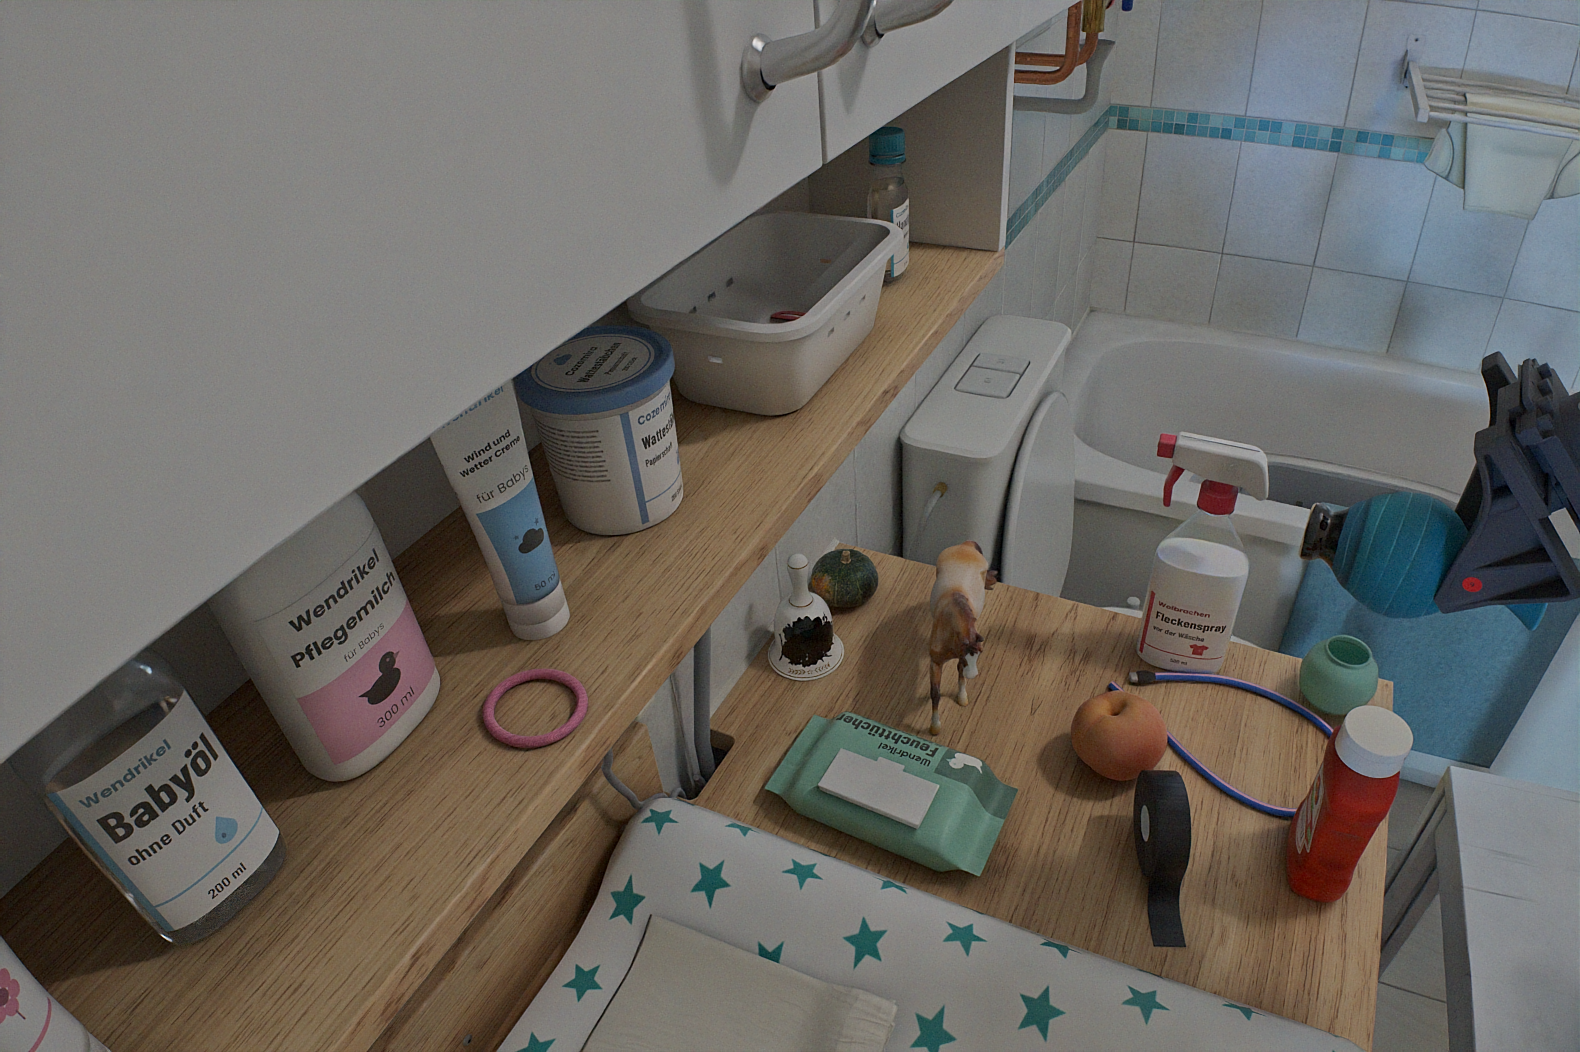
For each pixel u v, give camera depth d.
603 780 0.745
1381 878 0.734
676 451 0.512
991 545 1.295
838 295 0.569
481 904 0.355
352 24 0.171
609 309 0.265
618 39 0.240
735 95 0.295
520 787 0.380
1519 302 1.867
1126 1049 0.585
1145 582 1.835
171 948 0.326
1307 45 1.785
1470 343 1.962
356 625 0.362
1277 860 0.757
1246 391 2.186
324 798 0.380
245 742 0.406
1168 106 1.977
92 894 0.345
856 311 0.632
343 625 0.356
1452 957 0.747
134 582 0.159
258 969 0.320
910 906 0.669
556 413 0.456
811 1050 0.624
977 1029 0.618
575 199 0.241
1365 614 1.628
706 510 0.523
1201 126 1.970
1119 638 0.971
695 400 0.614
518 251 0.228
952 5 0.441
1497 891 0.753
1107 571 1.860
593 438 0.468
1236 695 0.900
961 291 0.733
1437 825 0.860
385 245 0.192
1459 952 0.735
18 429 0.135
